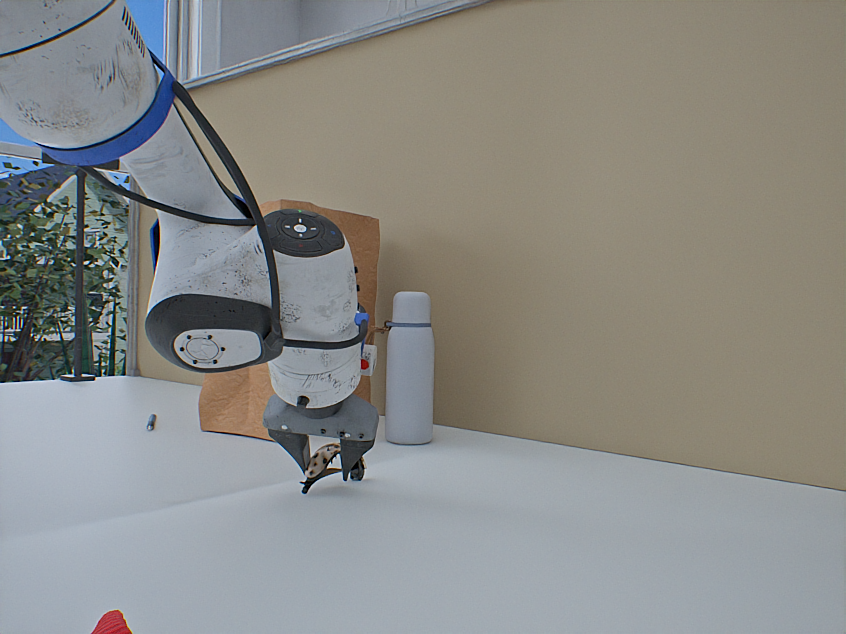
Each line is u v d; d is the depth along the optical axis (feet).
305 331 2.052
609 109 3.502
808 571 1.961
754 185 3.078
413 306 3.551
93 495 2.526
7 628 1.509
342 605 1.666
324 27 10.808
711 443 3.190
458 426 4.082
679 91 3.285
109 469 2.909
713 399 3.185
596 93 3.546
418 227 4.275
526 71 3.802
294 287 1.958
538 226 3.753
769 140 3.041
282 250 1.918
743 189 3.107
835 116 2.884
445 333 4.143
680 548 2.123
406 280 4.334
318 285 1.971
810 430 2.938
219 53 10.040
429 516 2.378
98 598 1.670
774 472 3.025
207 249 2.080
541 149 3.743
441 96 4.167
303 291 1.968
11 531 2.123
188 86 5.713
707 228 3.203
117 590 1.718
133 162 2.030
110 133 1.631
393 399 3.561
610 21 3.500
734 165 3.131
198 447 3.379
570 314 3.634
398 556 1.996
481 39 3.988
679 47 3.285
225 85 5.510
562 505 2.550
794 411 2.977
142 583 1.764
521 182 3.820
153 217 6.168
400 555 2.005
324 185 4.798
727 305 3.148
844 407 2.861
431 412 3.611
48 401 4.701
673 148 3.301
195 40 9.916
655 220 3.355
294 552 2.007
